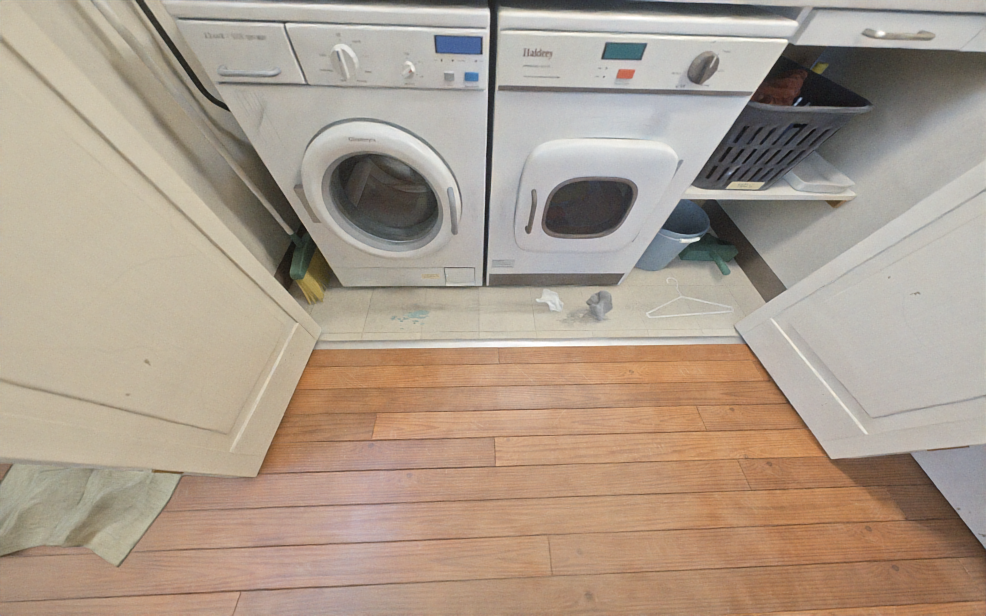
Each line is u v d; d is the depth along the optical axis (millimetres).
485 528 758
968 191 596
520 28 541
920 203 658
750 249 1287
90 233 441
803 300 907
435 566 712
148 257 517
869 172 901
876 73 883
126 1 640
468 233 960
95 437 459
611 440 892
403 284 1183
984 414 607
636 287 1249
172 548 717
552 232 925
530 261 1085
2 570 685
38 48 378
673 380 1011
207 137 747
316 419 901
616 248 990
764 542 759
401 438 877
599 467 848
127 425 507
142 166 497
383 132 655
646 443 890
